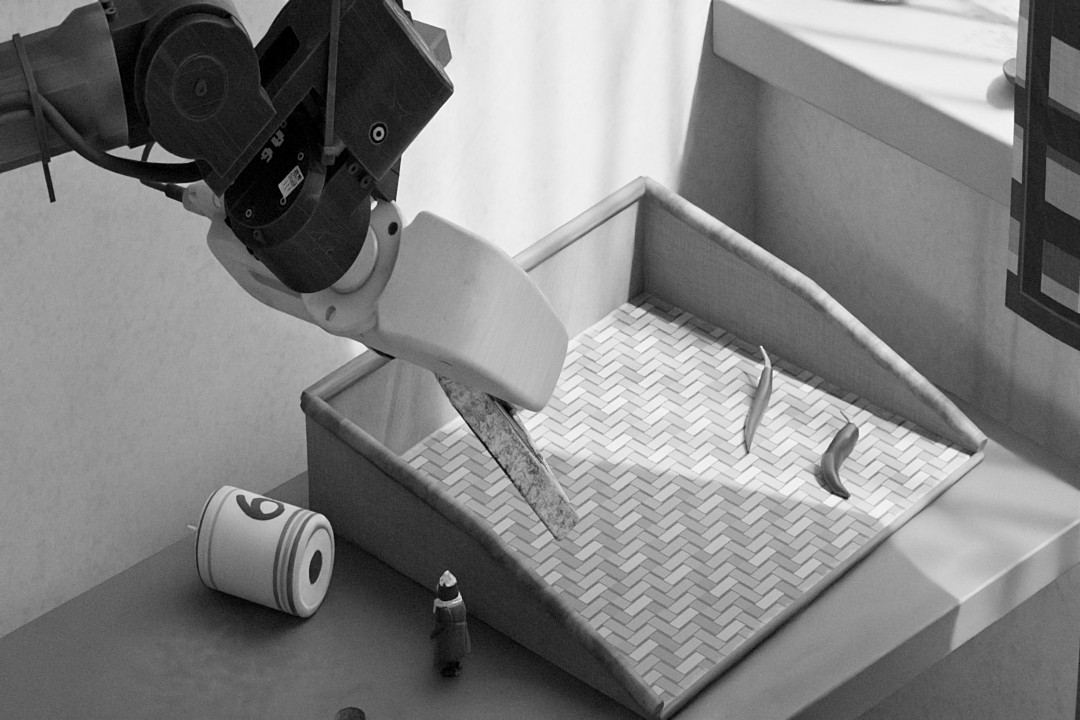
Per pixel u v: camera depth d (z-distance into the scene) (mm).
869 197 2323
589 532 2063
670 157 2340
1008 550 2049
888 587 2018
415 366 2128
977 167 2160
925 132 2190
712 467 2121
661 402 2186
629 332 2260
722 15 2318
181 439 2083
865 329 2171
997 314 2253
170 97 1472
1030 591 2058
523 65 2208
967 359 2288
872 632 1981
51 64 1468
